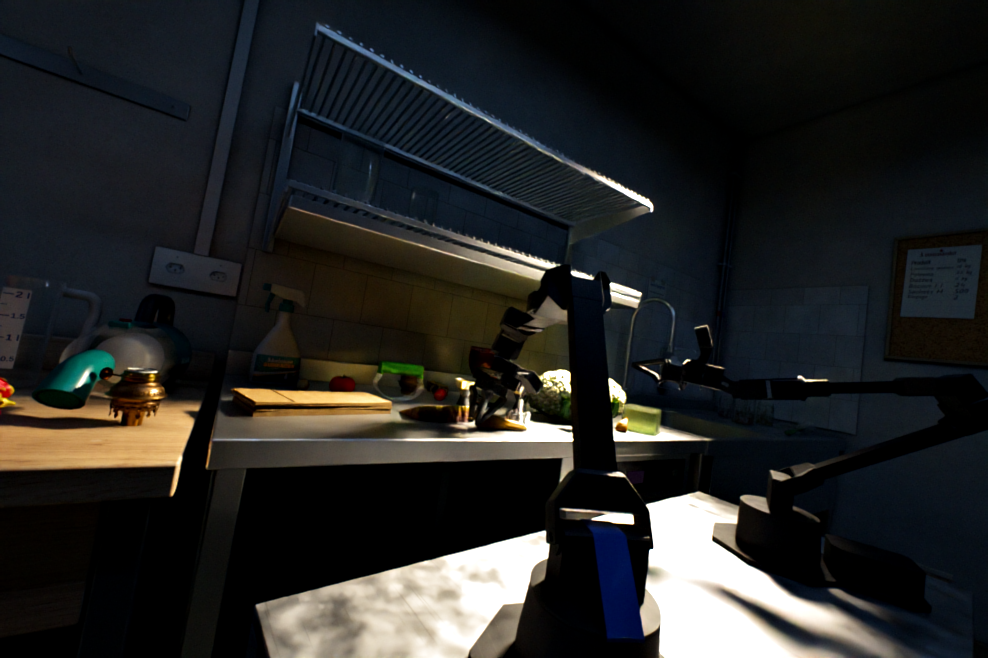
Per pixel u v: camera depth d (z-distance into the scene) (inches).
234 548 41.53
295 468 44.52
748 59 72.16
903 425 66.68
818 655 18.32
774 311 85.17
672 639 17.87
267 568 43.27
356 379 46.95
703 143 88.09
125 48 35.87
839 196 79.11
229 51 40.12
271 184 42.23
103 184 35.32
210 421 40.10
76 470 16.42
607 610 12.98
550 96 63.46
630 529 15.39
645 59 75.84
